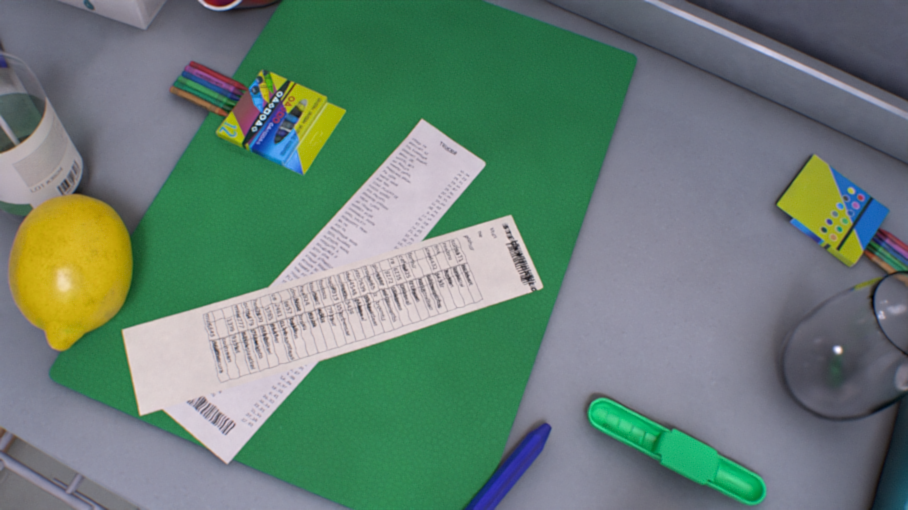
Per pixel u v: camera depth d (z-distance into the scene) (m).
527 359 0.544
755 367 0.561
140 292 0.539
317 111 0.608
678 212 0.611
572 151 0.621
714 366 0.559
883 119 0.626
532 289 0.566
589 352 0.555
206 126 0.601
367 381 0.527
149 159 0.590
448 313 0.552
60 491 0.831
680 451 0.515
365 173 0.596
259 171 0.588
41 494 1.277
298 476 0.496
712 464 0.513
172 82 0.621
